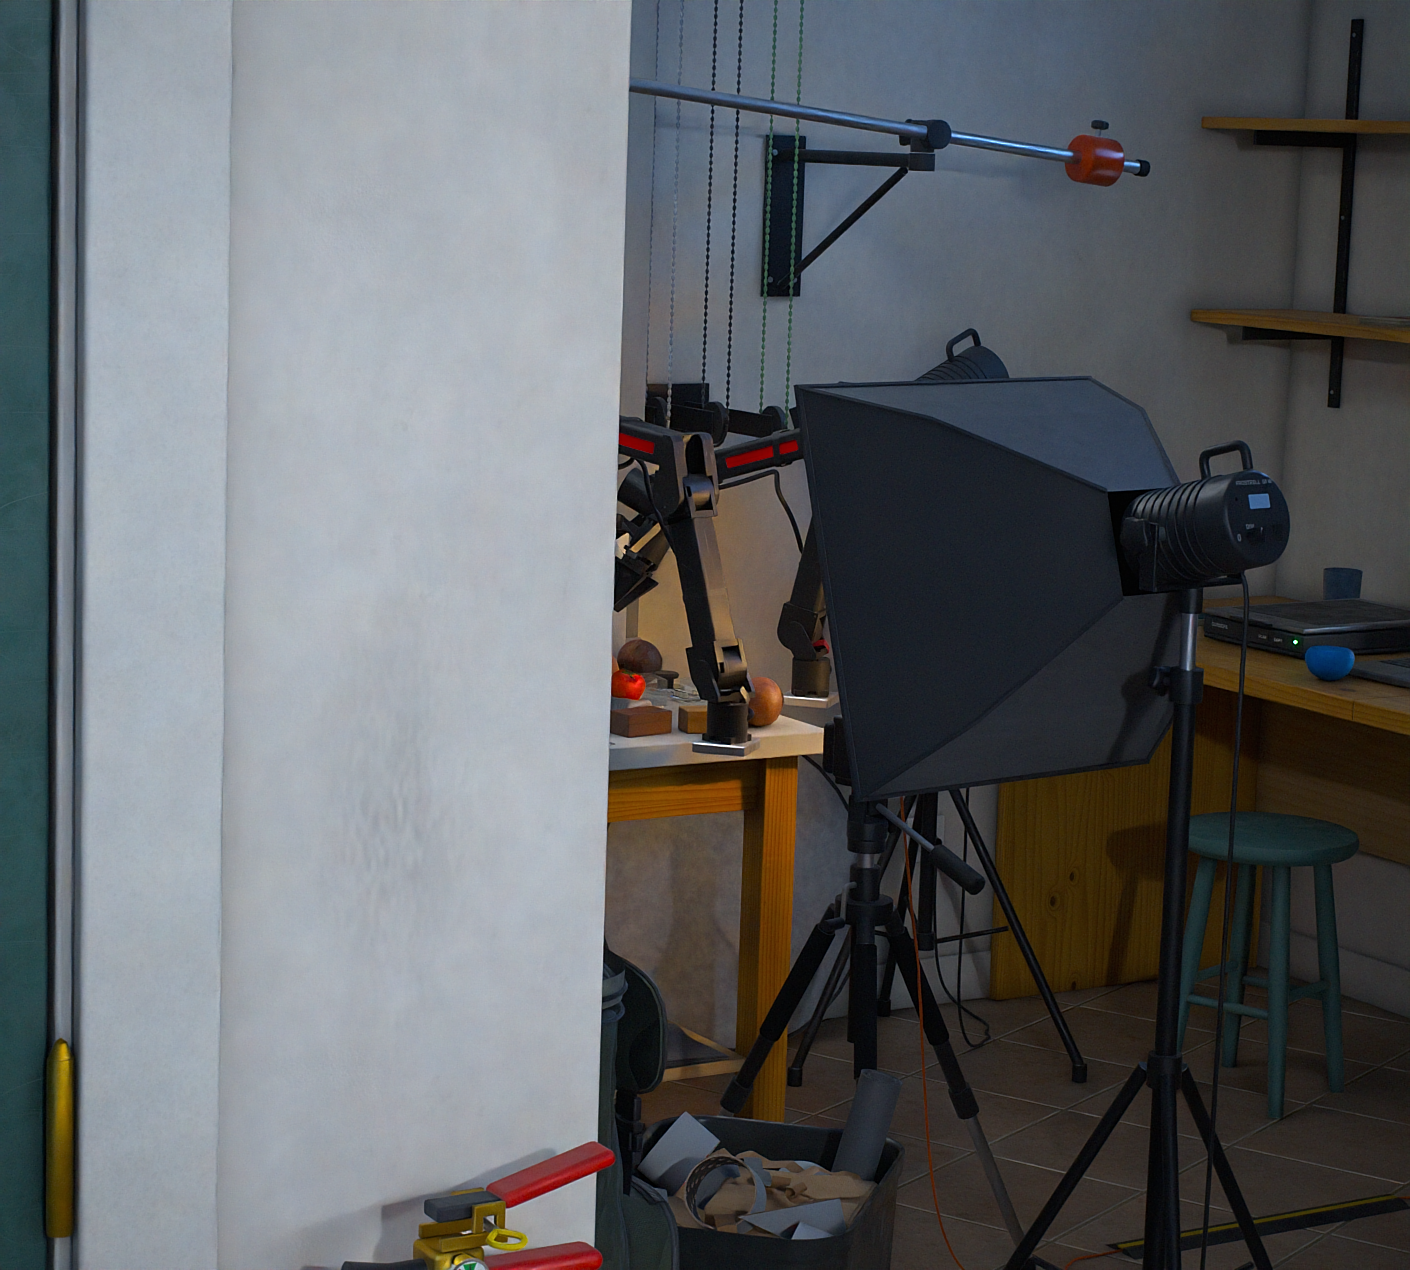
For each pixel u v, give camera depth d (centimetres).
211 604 179.1
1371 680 548.2
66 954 179.6
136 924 179.6
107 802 177.7
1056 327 612.1
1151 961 641.7
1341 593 611.6
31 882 178.3
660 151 563.7
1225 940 384.0
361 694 186.3
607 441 192.1
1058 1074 576.1
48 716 177.5
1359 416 626.0
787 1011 456.8
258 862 184.6
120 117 172.5
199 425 177.2
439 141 183.8
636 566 528.0
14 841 177.4
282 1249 188.9
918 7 586.3
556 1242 198.3
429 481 186.6
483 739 190.8
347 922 188.0
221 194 176.0
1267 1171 525.6
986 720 389.6
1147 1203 395.5
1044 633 387.0
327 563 184.1
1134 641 394.2
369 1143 190.8
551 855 194.2
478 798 191.2
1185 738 386.2
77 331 174.8
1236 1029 581.8
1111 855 632.7
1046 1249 485.2
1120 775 631.0
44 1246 181.8
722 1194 356.1
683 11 562.1
